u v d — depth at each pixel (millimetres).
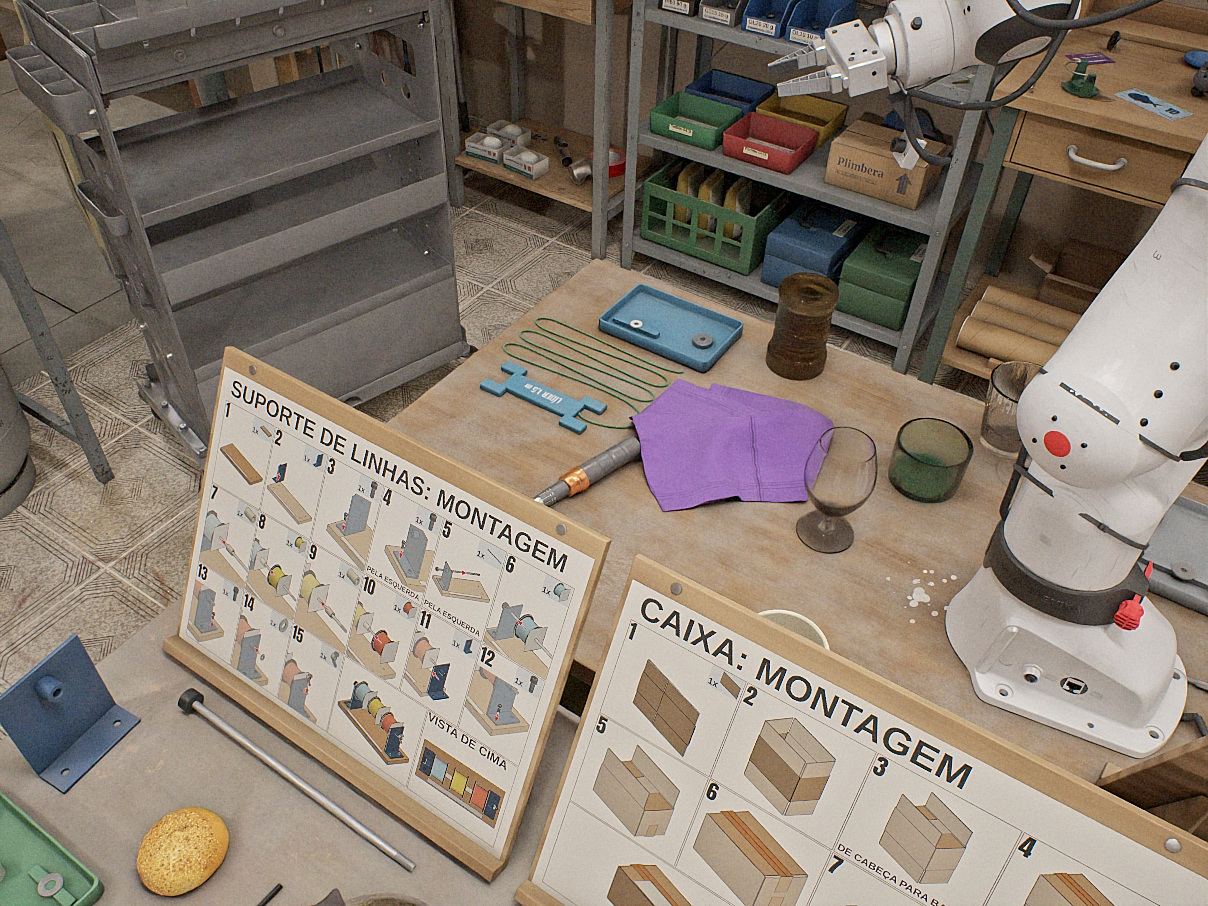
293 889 856
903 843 683
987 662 935
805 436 1153
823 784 705
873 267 2599
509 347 1326
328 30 1815
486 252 3095
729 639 723
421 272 2359
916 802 674
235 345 2136
